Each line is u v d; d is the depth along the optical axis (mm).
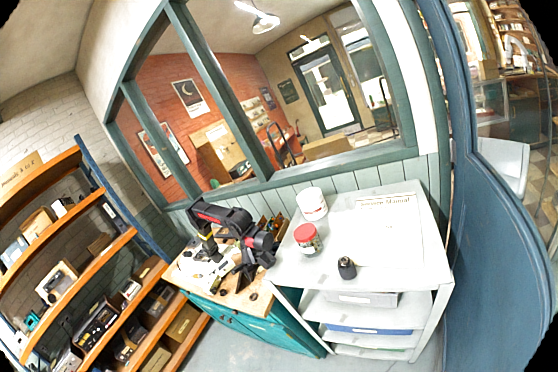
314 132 4725
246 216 555
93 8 638
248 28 2572
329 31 3172
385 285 348
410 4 298
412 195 518
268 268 546
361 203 623
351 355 806
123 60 829
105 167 1402
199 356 1237
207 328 1496
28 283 634
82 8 580
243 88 3462
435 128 476
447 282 266
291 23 3039
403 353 653
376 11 360
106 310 869
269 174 940
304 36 3434
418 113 480
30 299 600
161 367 1075
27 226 618
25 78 599
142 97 1064
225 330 1411
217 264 938
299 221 723
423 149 532
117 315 914
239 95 3312
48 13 346
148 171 1774
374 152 642
